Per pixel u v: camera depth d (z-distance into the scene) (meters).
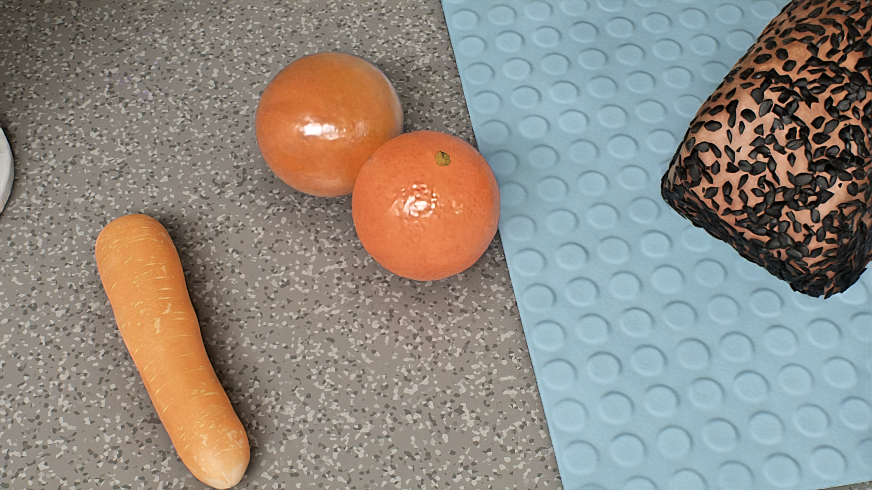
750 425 0.610
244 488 0.594
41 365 0.633
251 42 0.765
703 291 0.655
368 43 0.764
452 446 0.607
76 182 0.702
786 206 0.629
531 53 0.755
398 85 0.744
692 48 0.757
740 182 0.638
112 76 0.749
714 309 0.649
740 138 0.635
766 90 0.631
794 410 0.615
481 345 0.640
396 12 0.780
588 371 0.627
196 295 0.658
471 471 0.599
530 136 0.717
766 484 0.592
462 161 0.616
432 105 0.735
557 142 0.714
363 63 0.661
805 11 0.649
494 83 0.741
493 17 0.773
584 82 0.741
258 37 0.767
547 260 0.667
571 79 0.743
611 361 0.631
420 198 0.605
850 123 0.616
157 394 0.595
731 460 0.599
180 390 0.590
